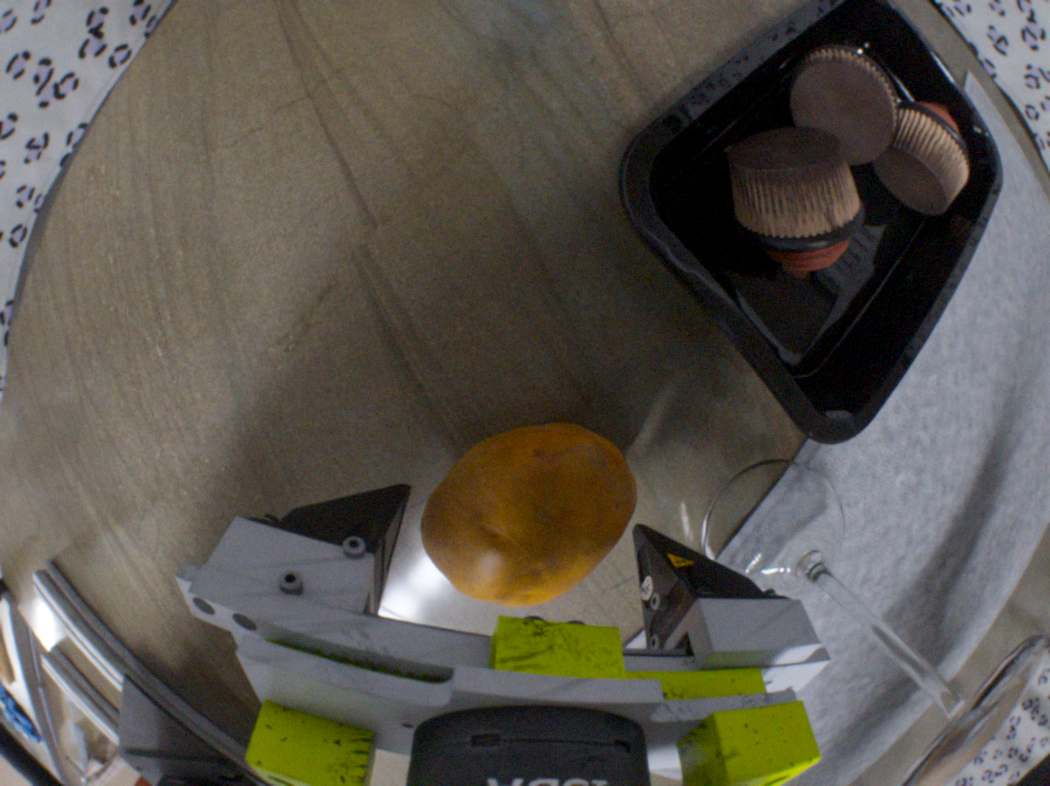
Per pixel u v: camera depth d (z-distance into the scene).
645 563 0.172
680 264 0.164
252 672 0.082
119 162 0.201
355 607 0.100
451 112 0.202
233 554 0.102
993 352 0.213
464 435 0.226
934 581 0.238
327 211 0.210
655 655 0.122
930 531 0.232
